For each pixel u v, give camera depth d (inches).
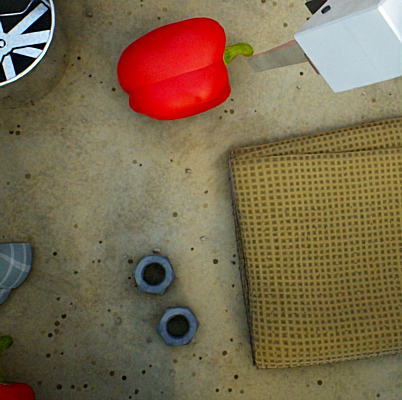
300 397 29.23
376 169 29.78
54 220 28.92
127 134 29.65
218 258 29.49
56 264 28.73
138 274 28.43
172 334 28.94
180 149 29.82
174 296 29.11
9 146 29.06
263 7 30.96
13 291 28.43
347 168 29.64
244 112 30.32
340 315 28.71
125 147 29.58
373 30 19.20
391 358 29.85
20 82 26.71
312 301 28.75
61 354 28.37
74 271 28.74
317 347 28.38
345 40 19.93
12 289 28.44
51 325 28.45
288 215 29.14
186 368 28.85
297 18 31.07
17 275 28.04
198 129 30.00
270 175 29.20
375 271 29.37
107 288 28.85
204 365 28.94
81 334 28.54
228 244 29.60
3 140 29.06
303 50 22.68
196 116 30.06
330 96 30.84
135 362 28.65
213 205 29.71
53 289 28.61
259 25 30.85
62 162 29.22
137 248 29.16
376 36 19.27
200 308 29.18
